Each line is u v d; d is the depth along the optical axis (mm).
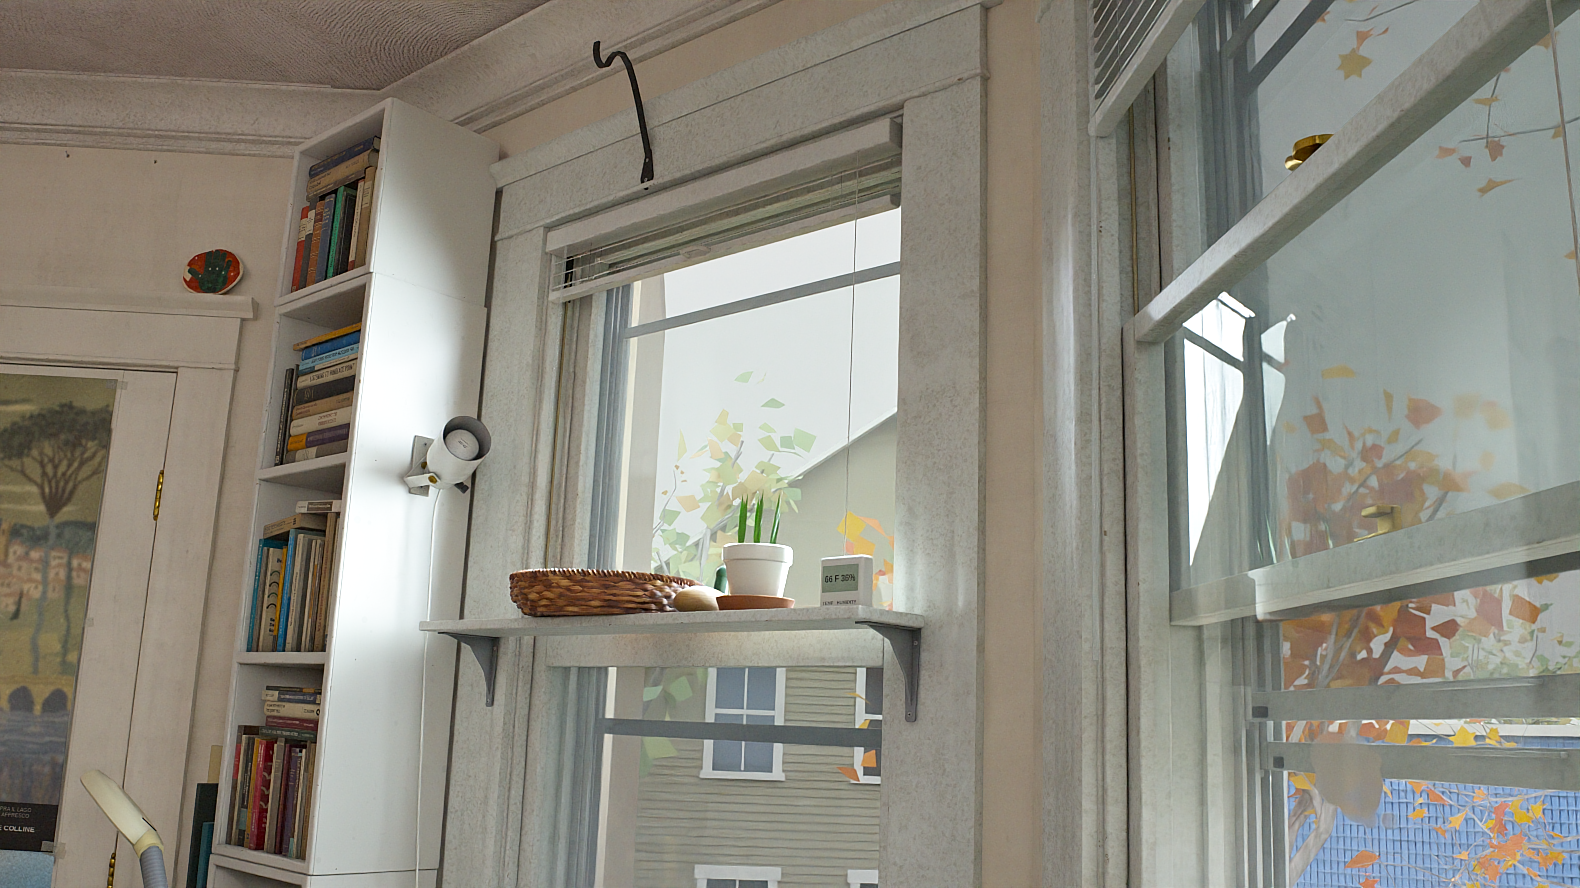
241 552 2679
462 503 2437
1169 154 1460
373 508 2289
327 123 2848
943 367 1791
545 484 2389
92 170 2822
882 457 1975
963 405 1754
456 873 2288
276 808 2256
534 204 2499
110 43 2613
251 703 2425
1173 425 1328
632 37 2384
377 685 2257
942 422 1775
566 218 2430
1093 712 1371
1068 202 1516
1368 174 968
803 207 2259
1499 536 797
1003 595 1680
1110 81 1452
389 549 2305
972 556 1698
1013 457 1708
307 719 2240
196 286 2752
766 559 1800
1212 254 1198
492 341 2505
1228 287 1195
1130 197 1492
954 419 1763
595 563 2448
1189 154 1461
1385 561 932
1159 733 1322
